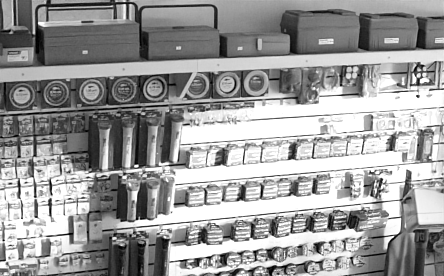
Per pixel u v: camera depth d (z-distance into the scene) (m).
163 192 5.330
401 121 5.800
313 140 5.627
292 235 5.755
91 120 5.112
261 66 5.118
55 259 5.268
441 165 6.022
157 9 5.185
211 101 5.388
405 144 5.788
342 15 5.275
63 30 4.743
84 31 4.782
